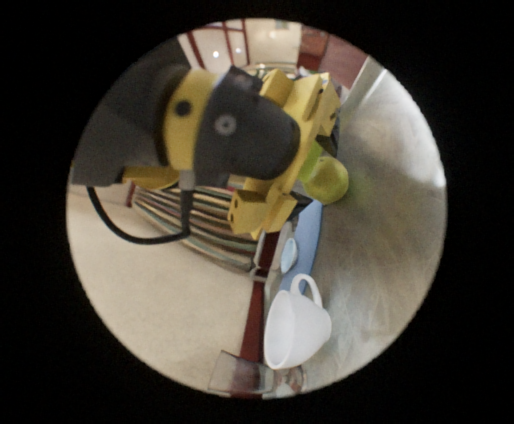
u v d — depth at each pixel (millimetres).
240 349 100
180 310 163
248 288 409
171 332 82
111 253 142
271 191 72
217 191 500
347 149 107
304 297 81
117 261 144
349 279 65
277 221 101
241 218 68
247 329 167
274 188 71
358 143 81
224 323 180
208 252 443
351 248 80
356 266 64
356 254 70
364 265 55
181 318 138
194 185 51
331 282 89
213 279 402
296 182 392
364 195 76
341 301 59
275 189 72
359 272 57
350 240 85
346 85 525
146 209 586
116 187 536
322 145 92
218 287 355
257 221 78
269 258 612
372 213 62
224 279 433
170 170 67
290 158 51
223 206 503
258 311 253
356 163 89
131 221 500
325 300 81
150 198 636
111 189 467
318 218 176
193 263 471
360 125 69
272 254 616
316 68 1182
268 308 244
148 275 212
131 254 236
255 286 419
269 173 59
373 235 56
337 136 75
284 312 104
